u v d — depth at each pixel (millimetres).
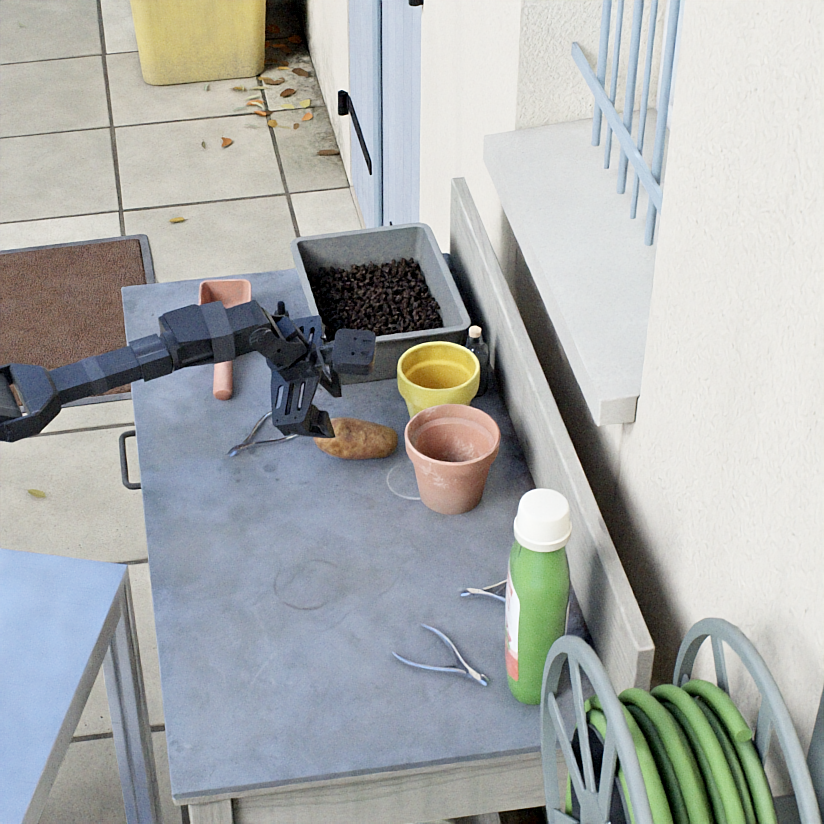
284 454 2203
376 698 1881
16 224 4177
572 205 2245
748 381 1583
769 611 1598
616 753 1412
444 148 2952
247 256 4036
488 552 2052
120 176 4335
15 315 3867
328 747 1830
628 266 2130
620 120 2166
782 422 1509
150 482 2170
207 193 4258
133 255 4039
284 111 4559
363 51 3789
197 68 4663
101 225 4161
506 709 1863
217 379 2288
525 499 1736
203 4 4537
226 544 2077
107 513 3360
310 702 1879
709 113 1605
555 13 2303
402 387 2170
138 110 4588
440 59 2896
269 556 2059
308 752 1826
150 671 3034
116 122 4542
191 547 2075
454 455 2142
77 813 2801
